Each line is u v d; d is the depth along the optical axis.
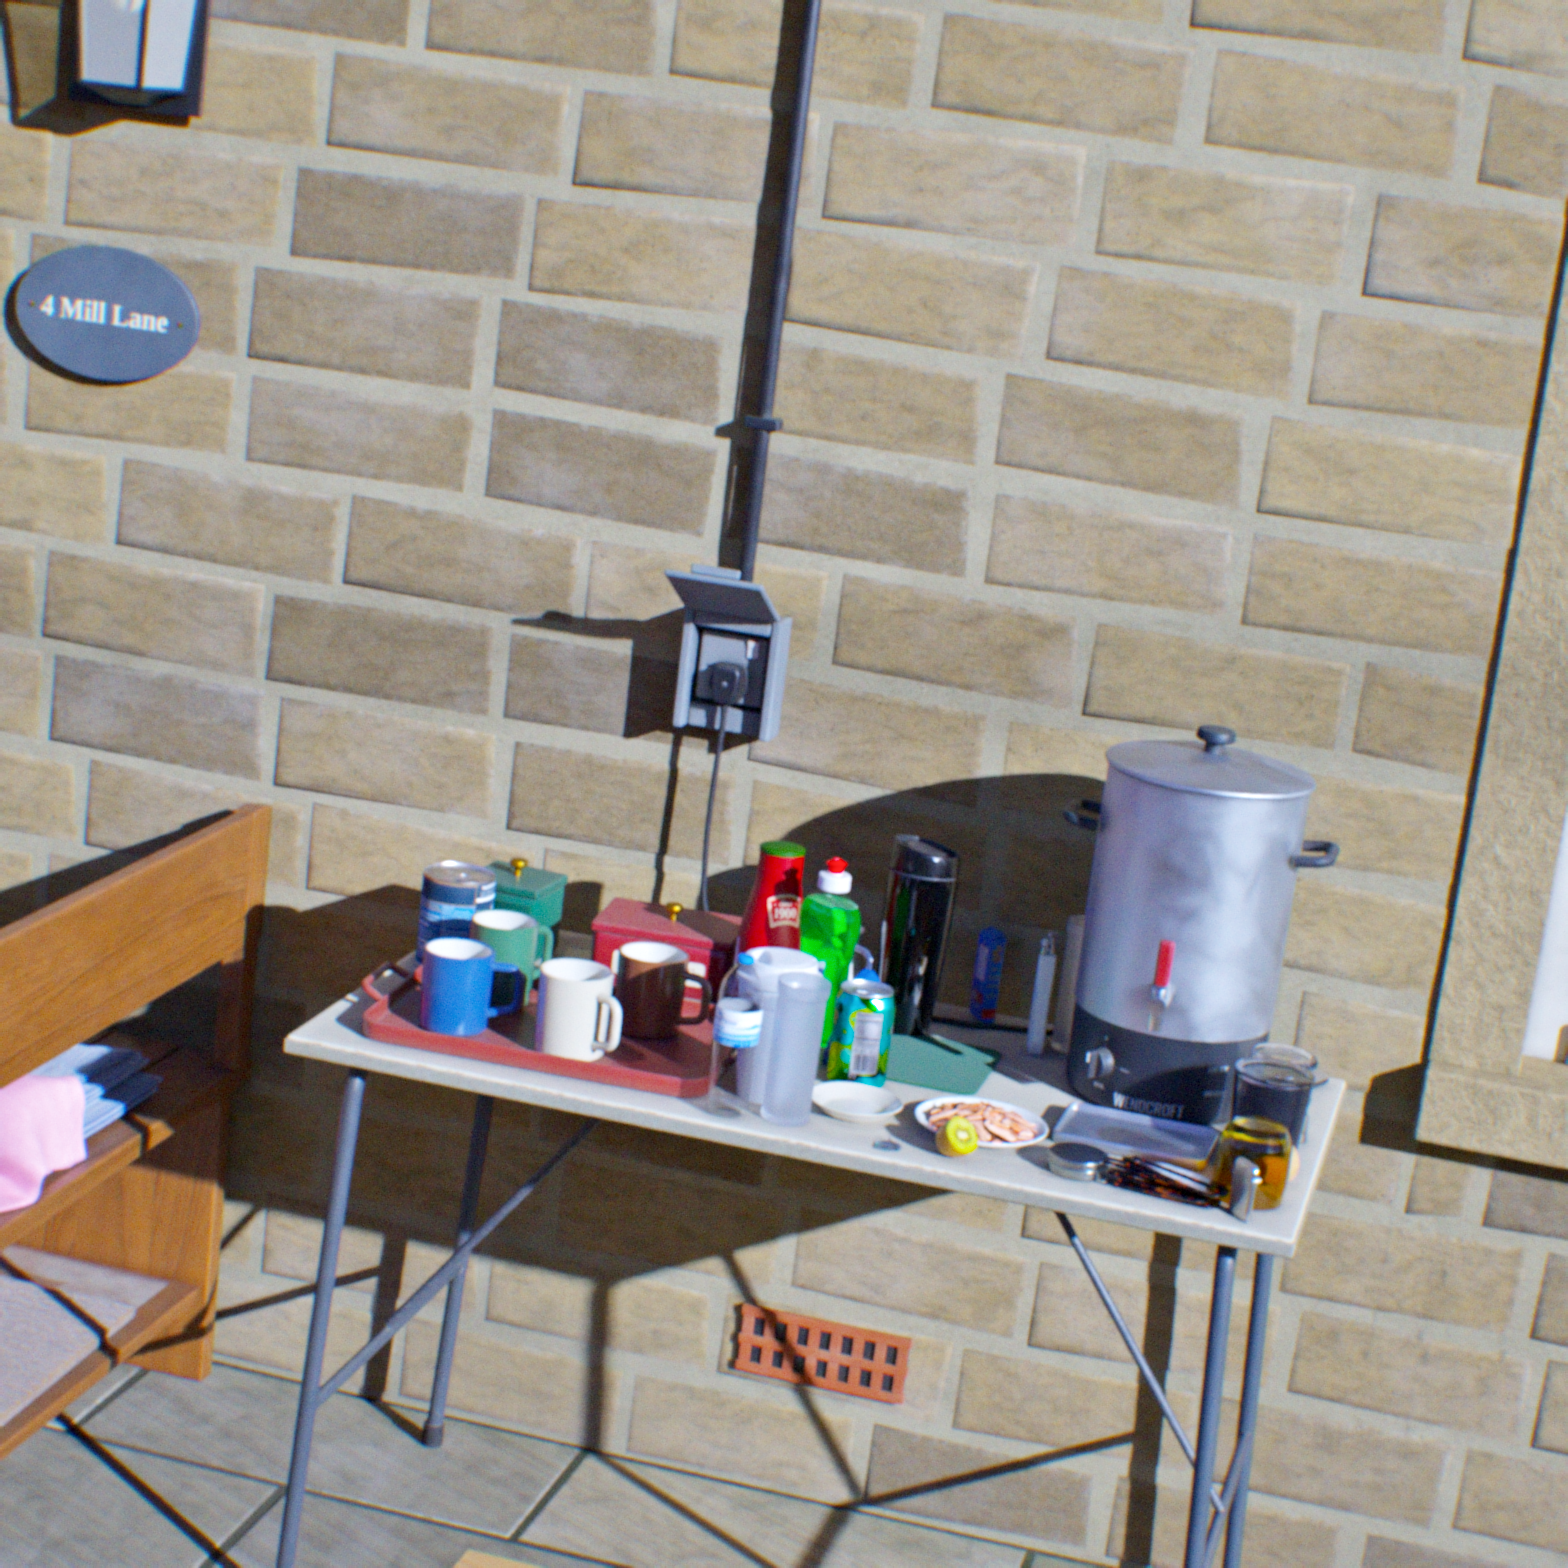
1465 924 3.791
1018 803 3.905
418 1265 4.247
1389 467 3.705
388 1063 3.491
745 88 3.801
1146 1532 4.067
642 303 3.889
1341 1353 3.951
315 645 4.091
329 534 4.056
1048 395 3.789
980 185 3.754
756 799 3.988
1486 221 3.618
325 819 4.139
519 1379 4.245
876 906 3.980
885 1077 3.580
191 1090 4.084
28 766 4.235
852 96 3.770
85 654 4.180
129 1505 3.925
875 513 3.870
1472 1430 3.930
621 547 3.962
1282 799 3.502
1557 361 3.625
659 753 4.009
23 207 4.063
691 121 3.823
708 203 3.843
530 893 3.841
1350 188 3.650
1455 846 3.782
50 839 4.251
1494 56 3.576
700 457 3.912
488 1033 3.591
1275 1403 3.988
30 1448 4.038
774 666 3.887
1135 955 3.549
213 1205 4.222
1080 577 3.826
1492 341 3.647
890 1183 4.052
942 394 3.820
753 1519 4.104
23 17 4.010
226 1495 3.984
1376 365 3.685
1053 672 3.859
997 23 3.710
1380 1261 3.914
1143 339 3.746
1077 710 3.863
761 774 3.981
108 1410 4.173
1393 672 3.757
